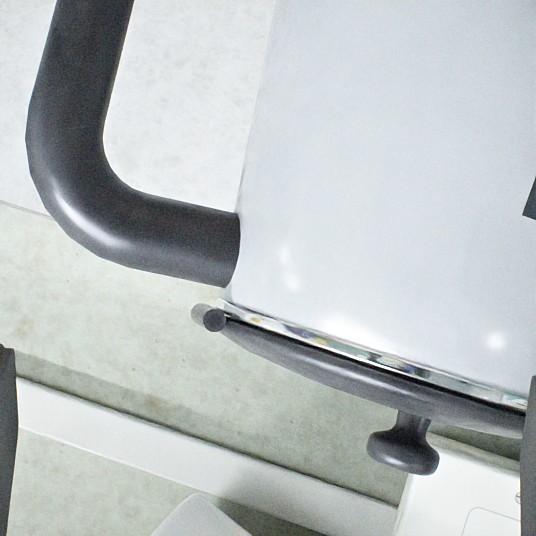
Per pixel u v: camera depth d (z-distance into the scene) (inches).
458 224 14.07
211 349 22.44
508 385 14.52
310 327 14.58
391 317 14.23
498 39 13.91
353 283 14.34
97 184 15.34
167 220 15.52
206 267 15.67
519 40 13.89
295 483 21.74
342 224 14.41
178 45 22.43
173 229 15.51
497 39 13.91
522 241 14.17
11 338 22.94
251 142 16.03
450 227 14.08
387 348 14.27
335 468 22.02
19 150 22.70
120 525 22.46
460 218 14.07
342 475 21.99
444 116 14.03
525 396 14.68
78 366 22.74
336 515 21.61
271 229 15.07
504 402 14.50
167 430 22.14
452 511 19.97
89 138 15.37
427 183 14.09
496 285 14.19
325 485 21.69
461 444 21.13
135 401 22.56
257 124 15.90
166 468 22.05
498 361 14.38
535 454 5.55
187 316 22.54
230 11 22.34
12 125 22.74
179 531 19.18
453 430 21.79
